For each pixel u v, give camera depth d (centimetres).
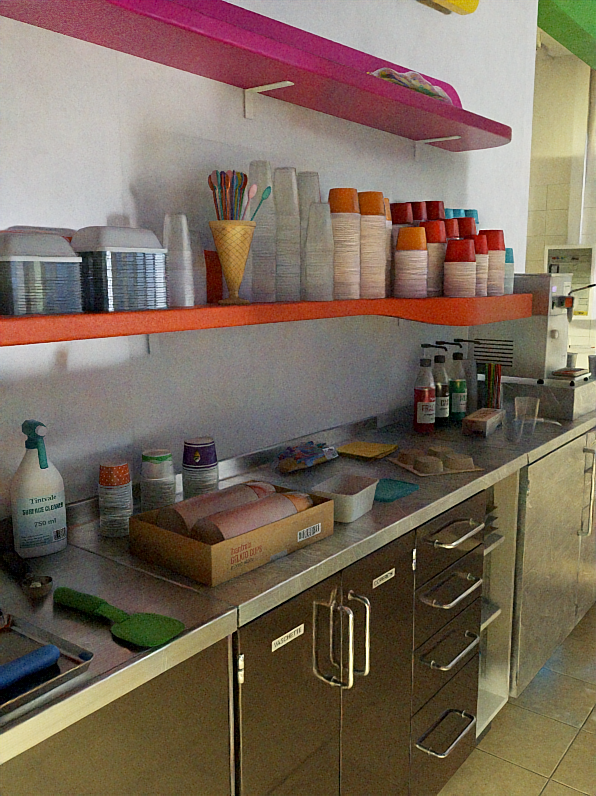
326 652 139.5
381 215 205.7
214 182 159.0
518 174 332.0
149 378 169.0
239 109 183.7
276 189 198.2
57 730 90.6
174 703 109.7
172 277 165.3
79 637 106.6
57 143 143.9
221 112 178.8
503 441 232.4
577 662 278.4
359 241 200.9
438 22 259.6
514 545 223.2
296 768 135.2
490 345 283.4
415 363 271.6
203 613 114.1
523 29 320.0
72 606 114.5
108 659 100.5
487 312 222.7
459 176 284.9
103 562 134.6
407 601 164.7
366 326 241.7
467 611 193.4
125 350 162.6
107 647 103.7
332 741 144.6
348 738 149.6
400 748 169.4
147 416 169.6
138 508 165.9
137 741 104.4
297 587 129.2
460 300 210.0
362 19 222.3
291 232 205.2
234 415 193.8
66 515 151.7
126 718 102.2
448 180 277.9
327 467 201.2
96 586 124.2
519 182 333.9
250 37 152.1
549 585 248.5
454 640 188.4
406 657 167.1
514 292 274.7
